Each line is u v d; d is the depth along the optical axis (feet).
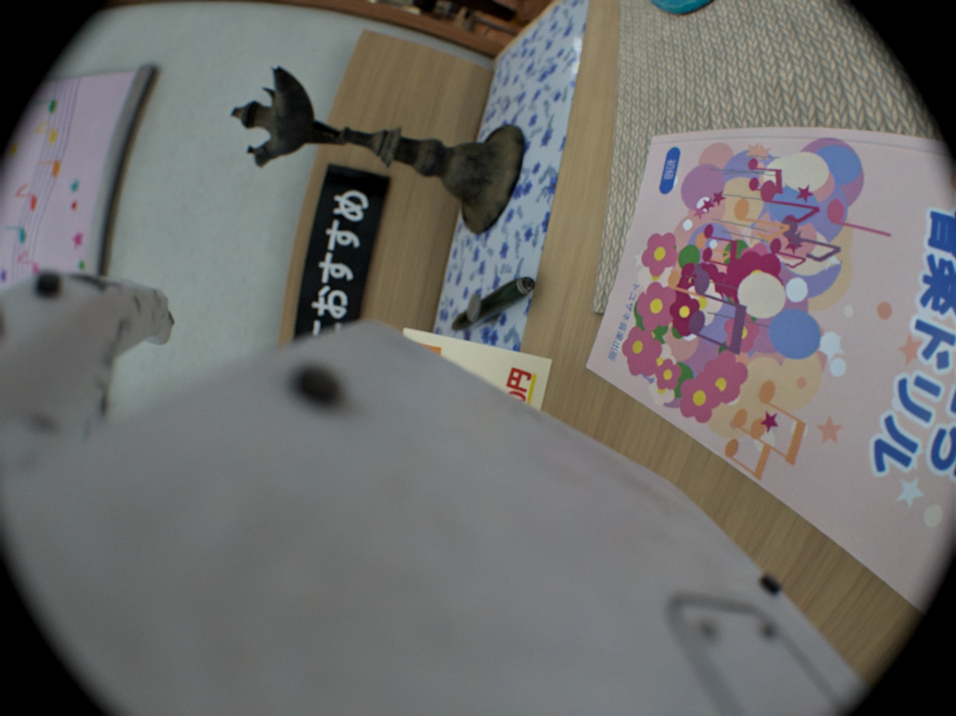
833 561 0.208
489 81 1.339
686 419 0.400
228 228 1.195
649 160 0.485
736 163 0.340
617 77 0.604
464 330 1.127
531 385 0.657
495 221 1.088
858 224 0.202
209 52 0.885
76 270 0.868
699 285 0.403
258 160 0.935
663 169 0.459
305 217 1.229
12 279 0.657
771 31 0.251
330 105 1.214
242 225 1.218
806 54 0.216
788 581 0.250
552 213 0.814
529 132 0.956
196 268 1.176
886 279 0.178
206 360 1.284
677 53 0.431
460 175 1.046
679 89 0.442
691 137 0.404
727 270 0.363
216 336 1.282
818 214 0.245
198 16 0.774
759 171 0.310
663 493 0.191
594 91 0.680
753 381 0.322
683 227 0.428
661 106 0.485
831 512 0.207
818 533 0.237
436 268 1.494
